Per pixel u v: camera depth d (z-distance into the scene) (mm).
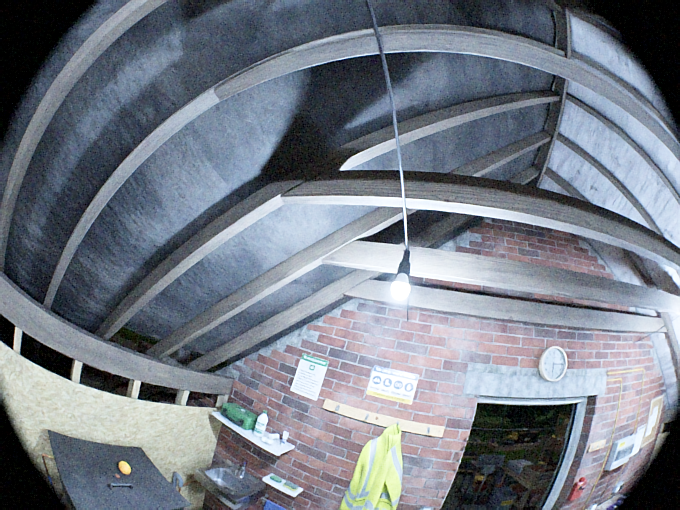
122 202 482
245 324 1328
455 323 1392
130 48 169
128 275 668
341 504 919
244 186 705
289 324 1371
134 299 688
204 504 982
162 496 394
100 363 600
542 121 1027
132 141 384
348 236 1045
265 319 1397
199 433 1177
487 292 1426
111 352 676
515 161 1276
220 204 709
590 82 101
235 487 1011
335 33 413
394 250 955
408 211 1051
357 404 1304
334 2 315
